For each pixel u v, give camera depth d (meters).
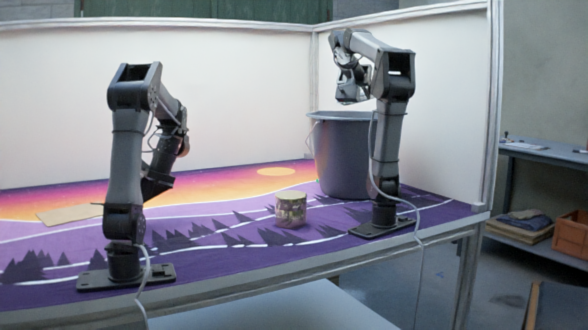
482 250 2.844
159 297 0.734
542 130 2.703
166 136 1.010
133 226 0.731
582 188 2.467
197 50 1.664
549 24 2.531
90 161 1.532
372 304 2.179
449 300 2.181
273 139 1.905
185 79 1.662
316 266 0.898
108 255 0.722
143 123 0.788
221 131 1.778
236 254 0.897
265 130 1.878
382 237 0.995
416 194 1.369
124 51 1.523
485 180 1.160
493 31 1.074
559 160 2.076
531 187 2.822
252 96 1.818
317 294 1.866
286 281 0.883
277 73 1.857
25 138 1.394
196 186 1.471
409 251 1.050
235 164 1.836
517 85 2.837
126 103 0.776
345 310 1.723
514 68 2.838
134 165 0.757
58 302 0.651
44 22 1.331
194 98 1.695
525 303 2.073
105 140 1.548
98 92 1.503
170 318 1.633
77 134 1.491
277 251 0.916
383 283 2.417
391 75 0.945
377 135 1.005
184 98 1.674
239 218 1.135
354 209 1.216
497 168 3.071
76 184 1.472
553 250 2.264
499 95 1.114
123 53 1.522
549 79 2.604
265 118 1.867
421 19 1.342
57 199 1.273
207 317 1.656
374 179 1.031
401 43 1.440
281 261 0.864
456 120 1.270
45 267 0.782
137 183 0.766
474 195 1.235
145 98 0.772
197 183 1.513
